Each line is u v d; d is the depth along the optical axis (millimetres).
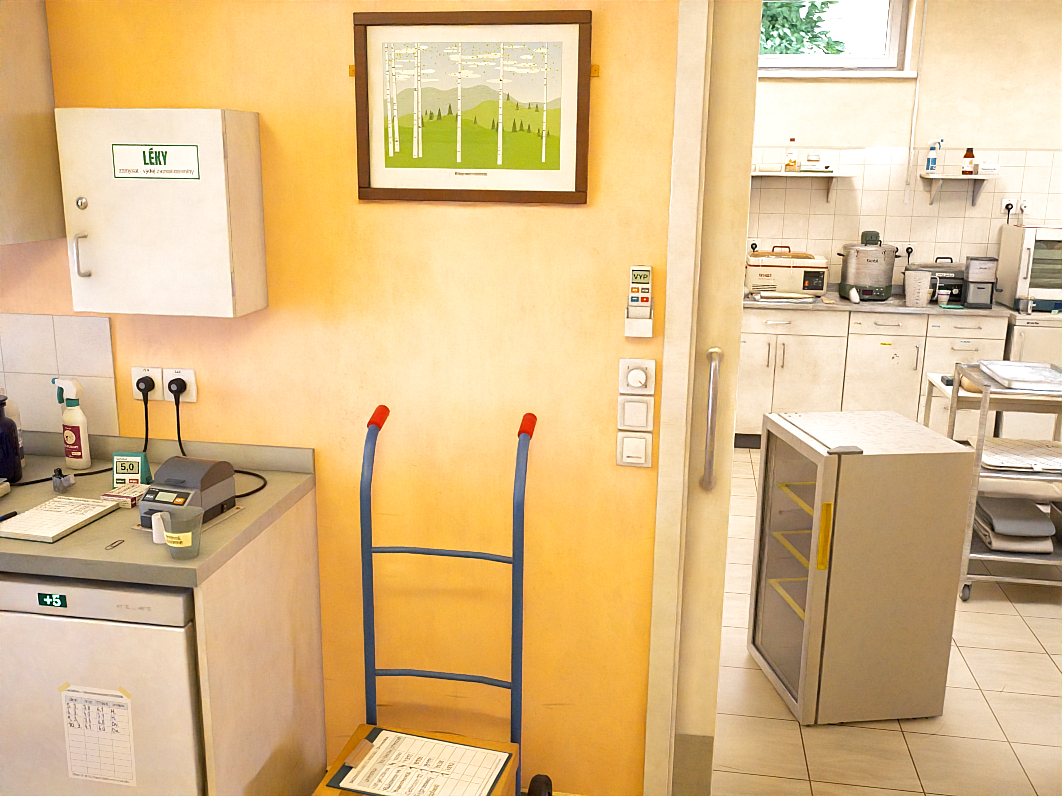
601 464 2278
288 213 2261
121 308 2181
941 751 2847
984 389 3620
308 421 2373
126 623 1893
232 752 2022
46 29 2246
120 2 2211
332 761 2587
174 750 1939
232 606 1987
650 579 2324
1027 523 3785
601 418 2252
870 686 2943
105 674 1924
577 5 2055
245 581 2041
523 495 2090
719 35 2070
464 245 2211
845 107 5848
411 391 2312
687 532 2334
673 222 2113
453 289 2239
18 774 2016
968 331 5459
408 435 2339
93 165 2114
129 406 2442
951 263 5751
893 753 2834
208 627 1889
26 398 2477
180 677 1897
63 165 2125
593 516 2310
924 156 5840
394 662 2488
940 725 2979
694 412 2265
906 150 5848
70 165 2122
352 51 2152
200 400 2407
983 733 2940
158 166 2090
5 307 2435
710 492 2303
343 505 2409
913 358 5540
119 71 2248
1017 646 3478
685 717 2447
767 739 2894
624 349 2207
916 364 5507
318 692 2499
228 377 2380
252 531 2060
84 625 1905
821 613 2862
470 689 2470
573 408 2258
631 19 2044
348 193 2227
